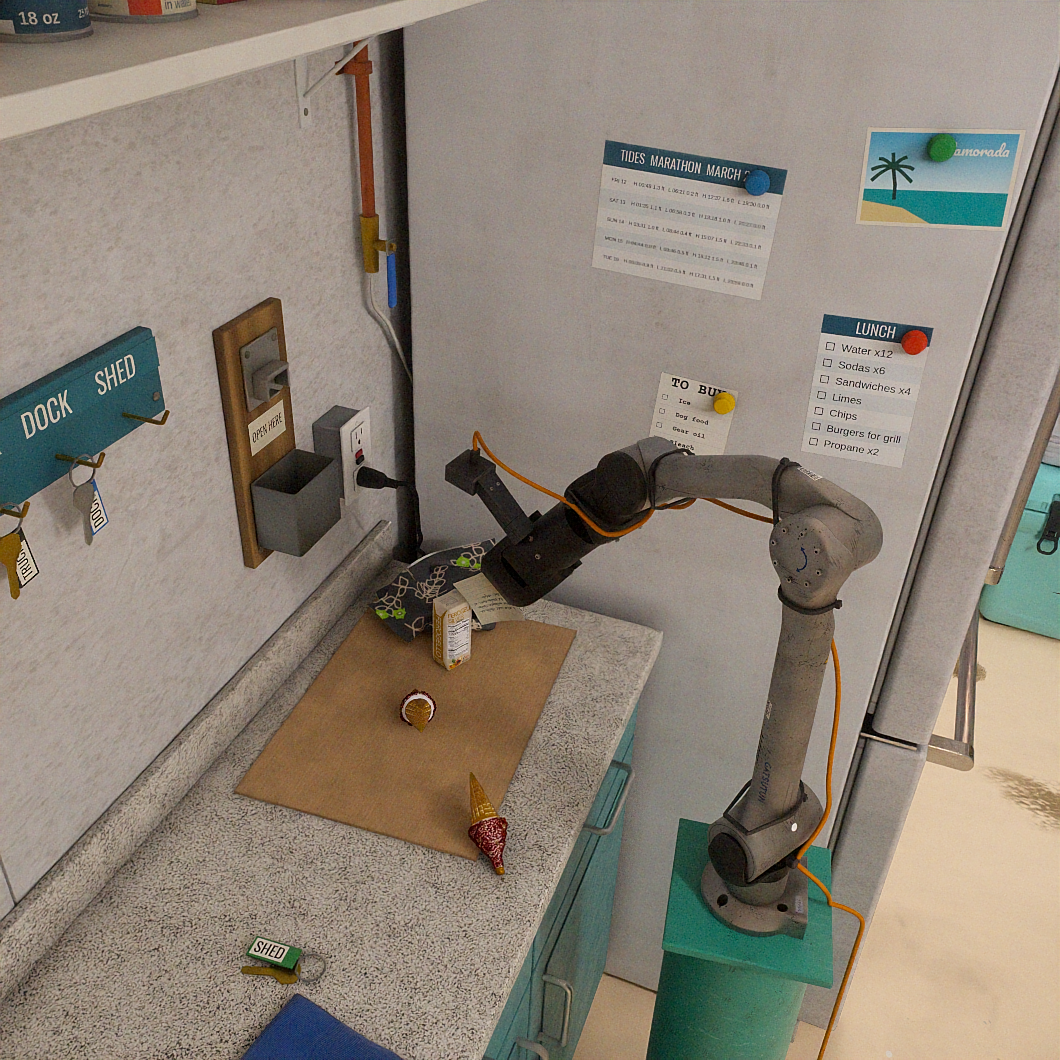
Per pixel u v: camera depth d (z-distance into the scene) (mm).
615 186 1239
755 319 1259
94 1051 971
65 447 912
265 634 1345
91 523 932
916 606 1378
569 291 1328
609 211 1257
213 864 1143
